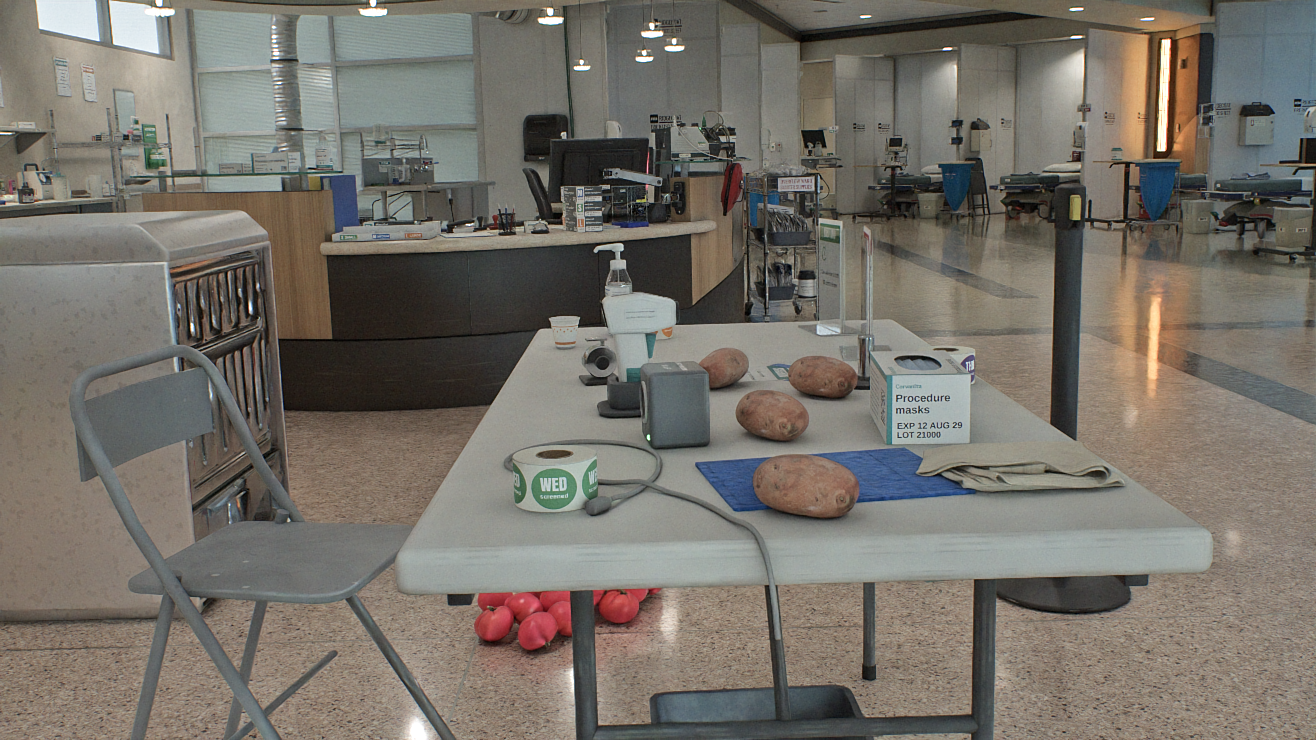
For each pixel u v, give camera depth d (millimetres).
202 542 2147
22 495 2990
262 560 2040
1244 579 3142
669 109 13747
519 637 2789
